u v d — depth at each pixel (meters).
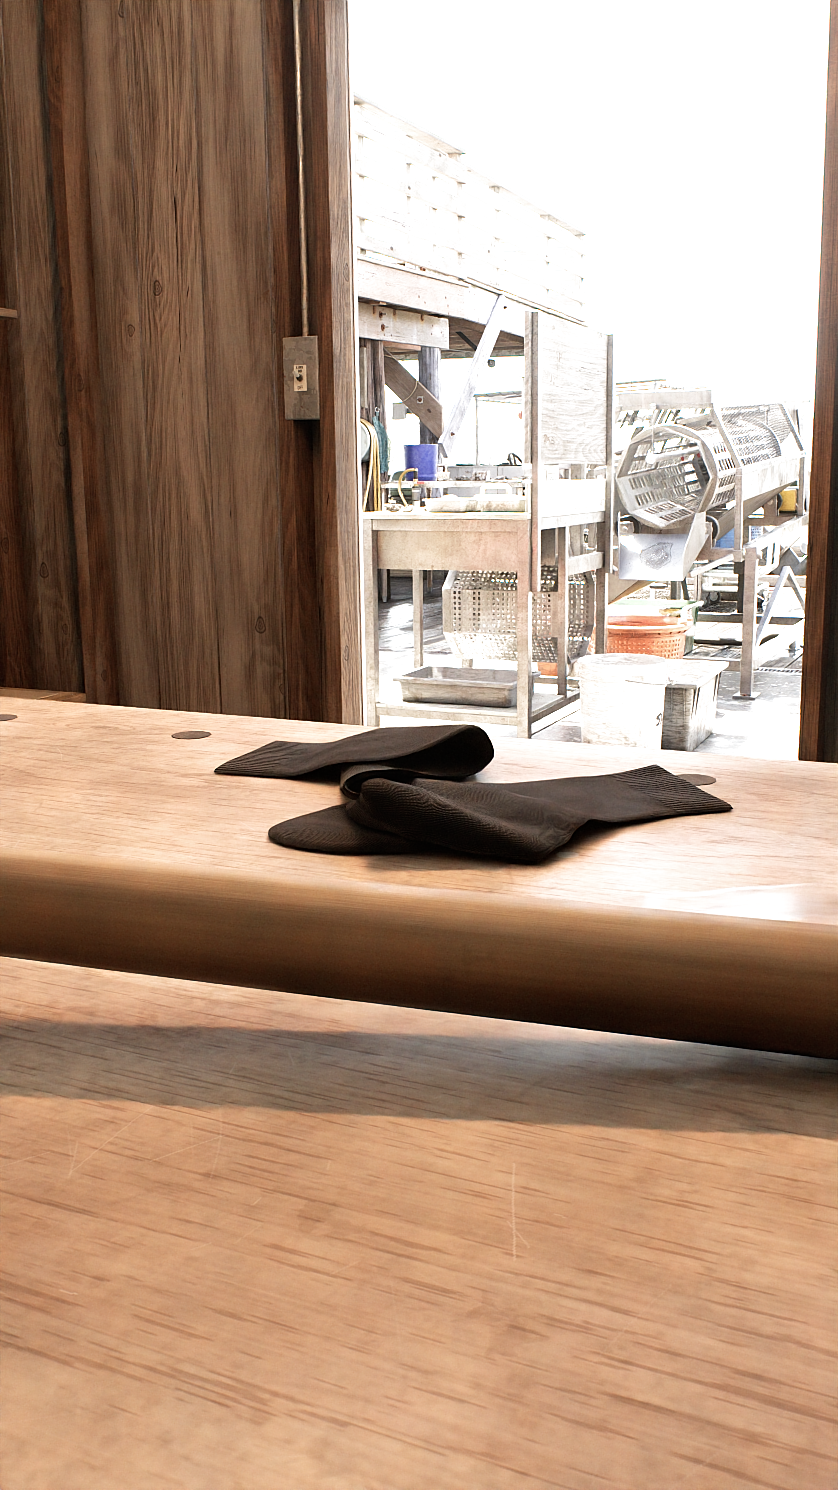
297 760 0.540
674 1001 0.259
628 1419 0.167
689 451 6.097
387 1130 0.243
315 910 0.275
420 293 9.789
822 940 0.260
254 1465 0.160
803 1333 0.184
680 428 5.589
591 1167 0.229
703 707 4.700
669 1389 0.173
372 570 4.506
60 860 0.291
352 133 2.854
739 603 7.400
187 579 3.238
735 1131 0.241
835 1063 0.267
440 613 9.196
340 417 2.903
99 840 0.439
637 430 6.224
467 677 4.800
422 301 9.831
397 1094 0.257
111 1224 0.213
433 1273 0.199
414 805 0.413
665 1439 0.164
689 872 0.395
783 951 0.259
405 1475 0.159
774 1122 0.244
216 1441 0.165
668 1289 0.194
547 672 6.278
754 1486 0.156
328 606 2.978
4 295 3.311
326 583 2.969
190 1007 0.300
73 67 3.054
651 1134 0.240
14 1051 0.278
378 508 9.877
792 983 0.256
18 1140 0.241
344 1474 0.159
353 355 2.940
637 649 5.257
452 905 0.273
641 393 5.582
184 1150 0.237
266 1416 0.169
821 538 2.486
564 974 0.263
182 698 3.314
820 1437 0.164
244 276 3.007
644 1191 0.221
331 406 2.878
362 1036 0.284
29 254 3.255
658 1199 0.219
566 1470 0.159
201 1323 0.188
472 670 4.789
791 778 0.512
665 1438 0.164
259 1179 0.226
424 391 11.622
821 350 2.420
